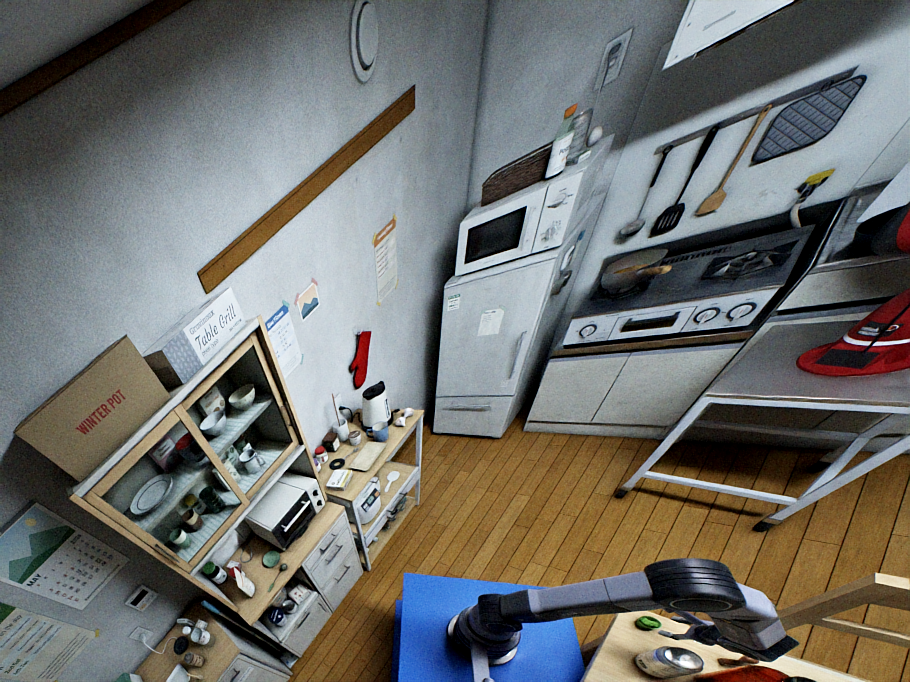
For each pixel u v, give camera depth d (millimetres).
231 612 1769
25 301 682
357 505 1557
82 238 701
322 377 1450
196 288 910
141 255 788
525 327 1472
